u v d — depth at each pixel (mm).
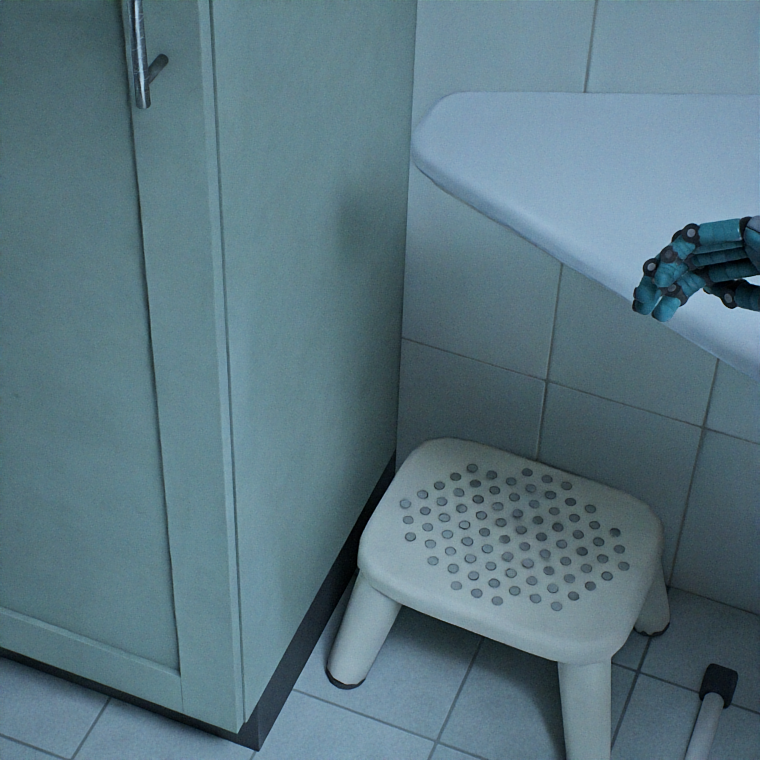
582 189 1492
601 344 2112
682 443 2165
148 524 1853
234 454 1741
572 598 2043
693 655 2264
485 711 2195
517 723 2184
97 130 1506
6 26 1469
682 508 2239
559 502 2150
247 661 1987
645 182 1501
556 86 1896
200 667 1978
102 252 1604
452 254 2111
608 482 2261
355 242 1926
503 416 2258
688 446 2165
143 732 2162
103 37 1435
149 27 1398
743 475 2160
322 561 2175
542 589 2053
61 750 2142
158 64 1400
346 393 2063
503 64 1905
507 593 2048
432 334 2212
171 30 1391
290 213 1695
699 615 2311
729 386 2076
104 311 1657
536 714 2194
